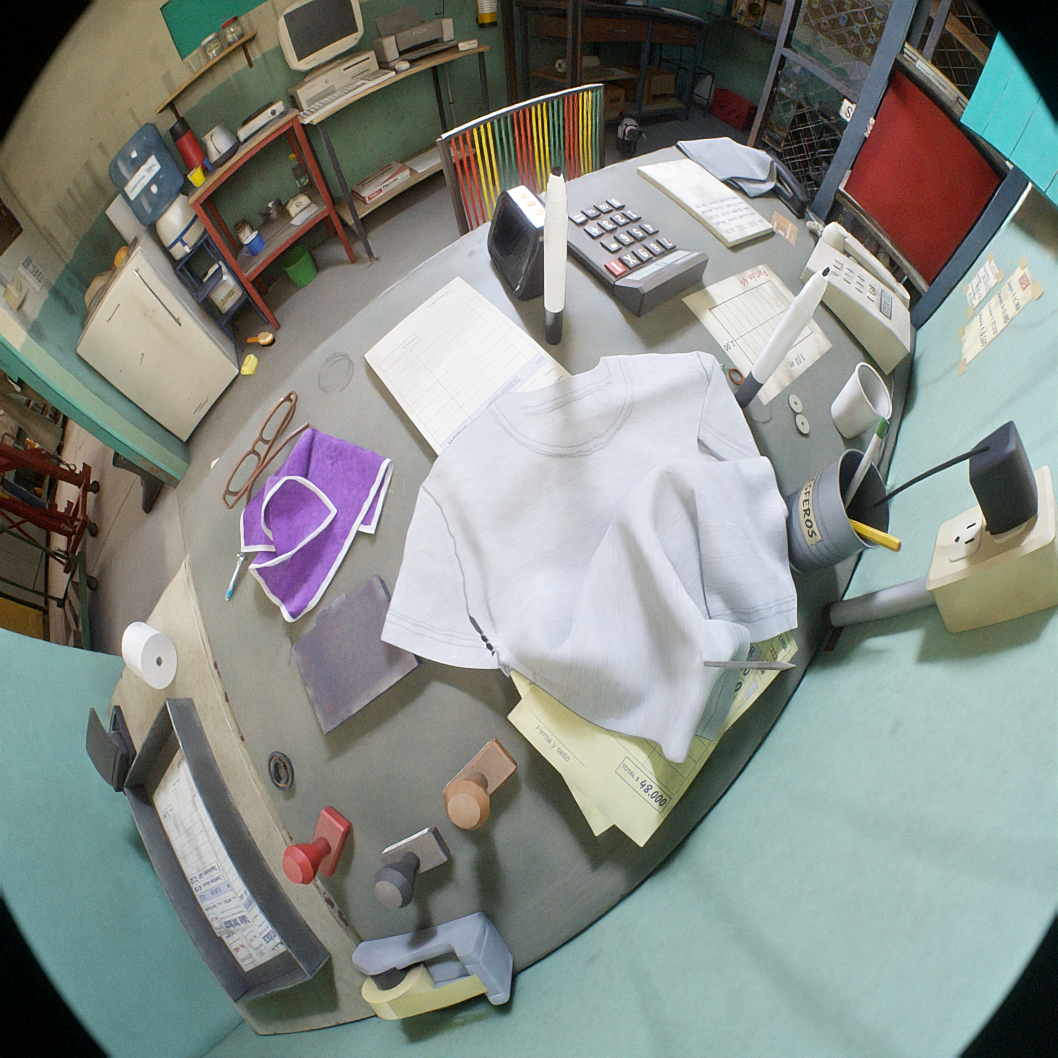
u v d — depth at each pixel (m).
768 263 0.398
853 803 0.119
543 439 0.308
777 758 0.218
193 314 0.949
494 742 0.242
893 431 0.321
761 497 0.288
